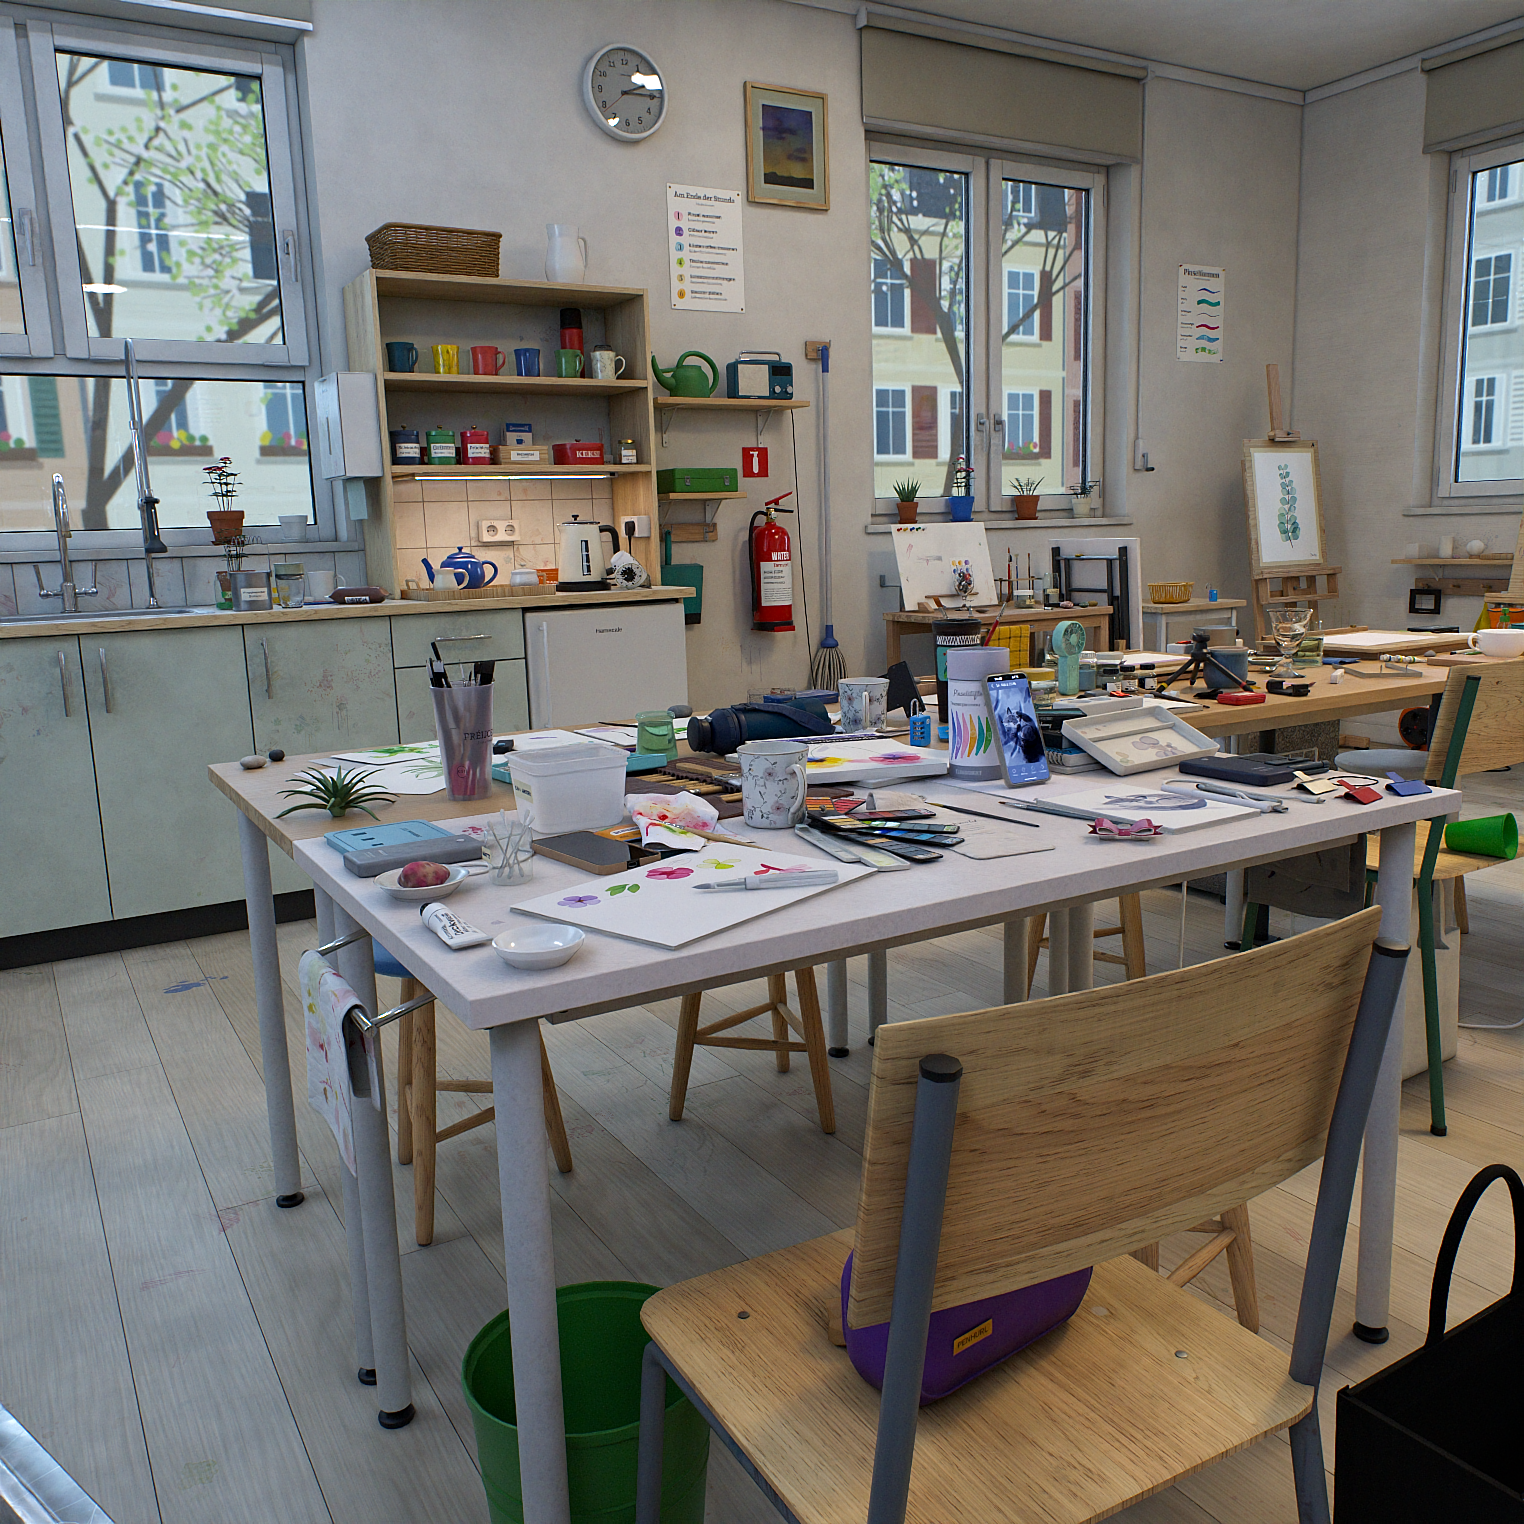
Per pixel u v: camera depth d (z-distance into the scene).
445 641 3.896
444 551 4.409
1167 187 5.831
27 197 3.783
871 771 1.755
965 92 5.200
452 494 4.396
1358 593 6.237
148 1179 2.303
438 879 1.280
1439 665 2.893
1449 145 5.591
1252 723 2.491
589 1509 1.206
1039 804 1.608
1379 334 5.994
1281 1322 1.797
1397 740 6.137
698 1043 2.444
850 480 5.196
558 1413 1.121
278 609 3.686
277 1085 2.153
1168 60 5.677
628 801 1.593
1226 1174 0.866
